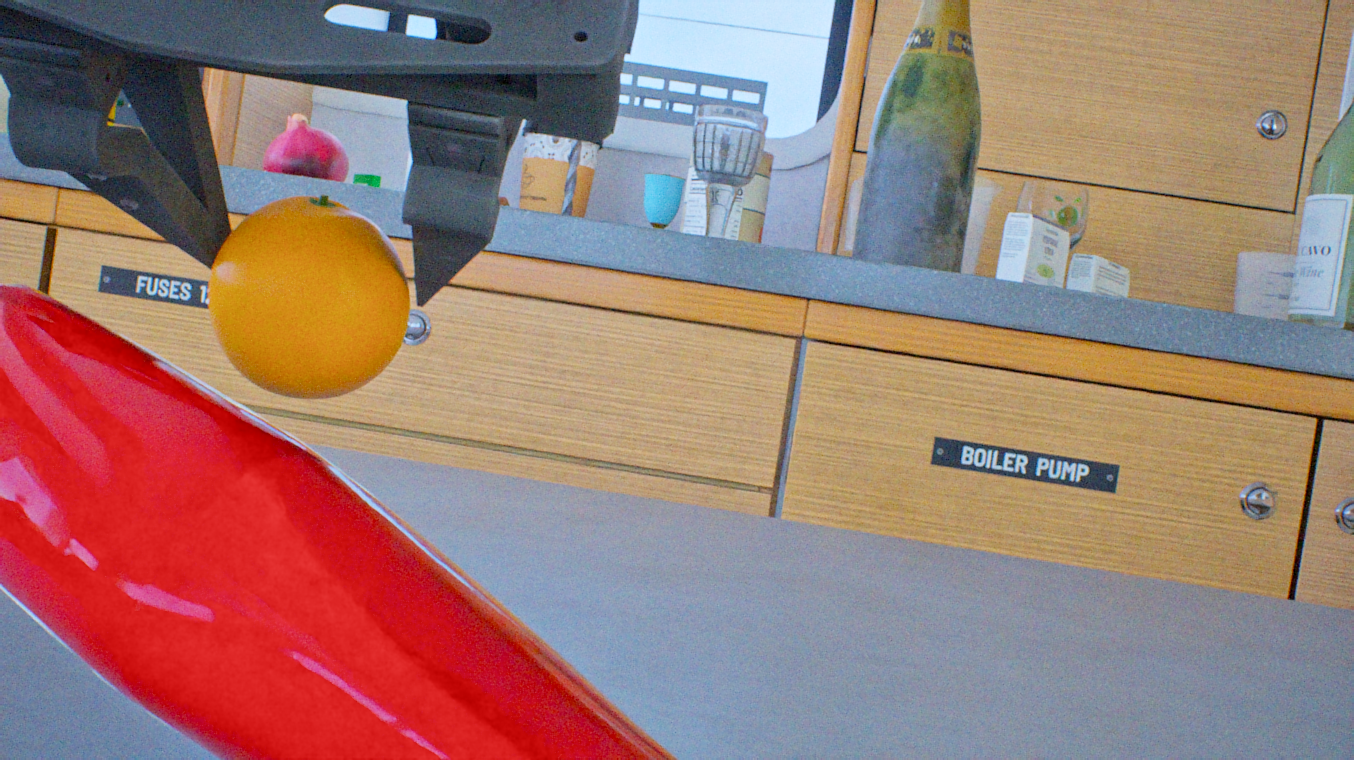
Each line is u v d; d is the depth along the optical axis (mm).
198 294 1165
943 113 1147
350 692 192
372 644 194
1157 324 1099
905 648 510
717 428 1137
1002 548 1122
